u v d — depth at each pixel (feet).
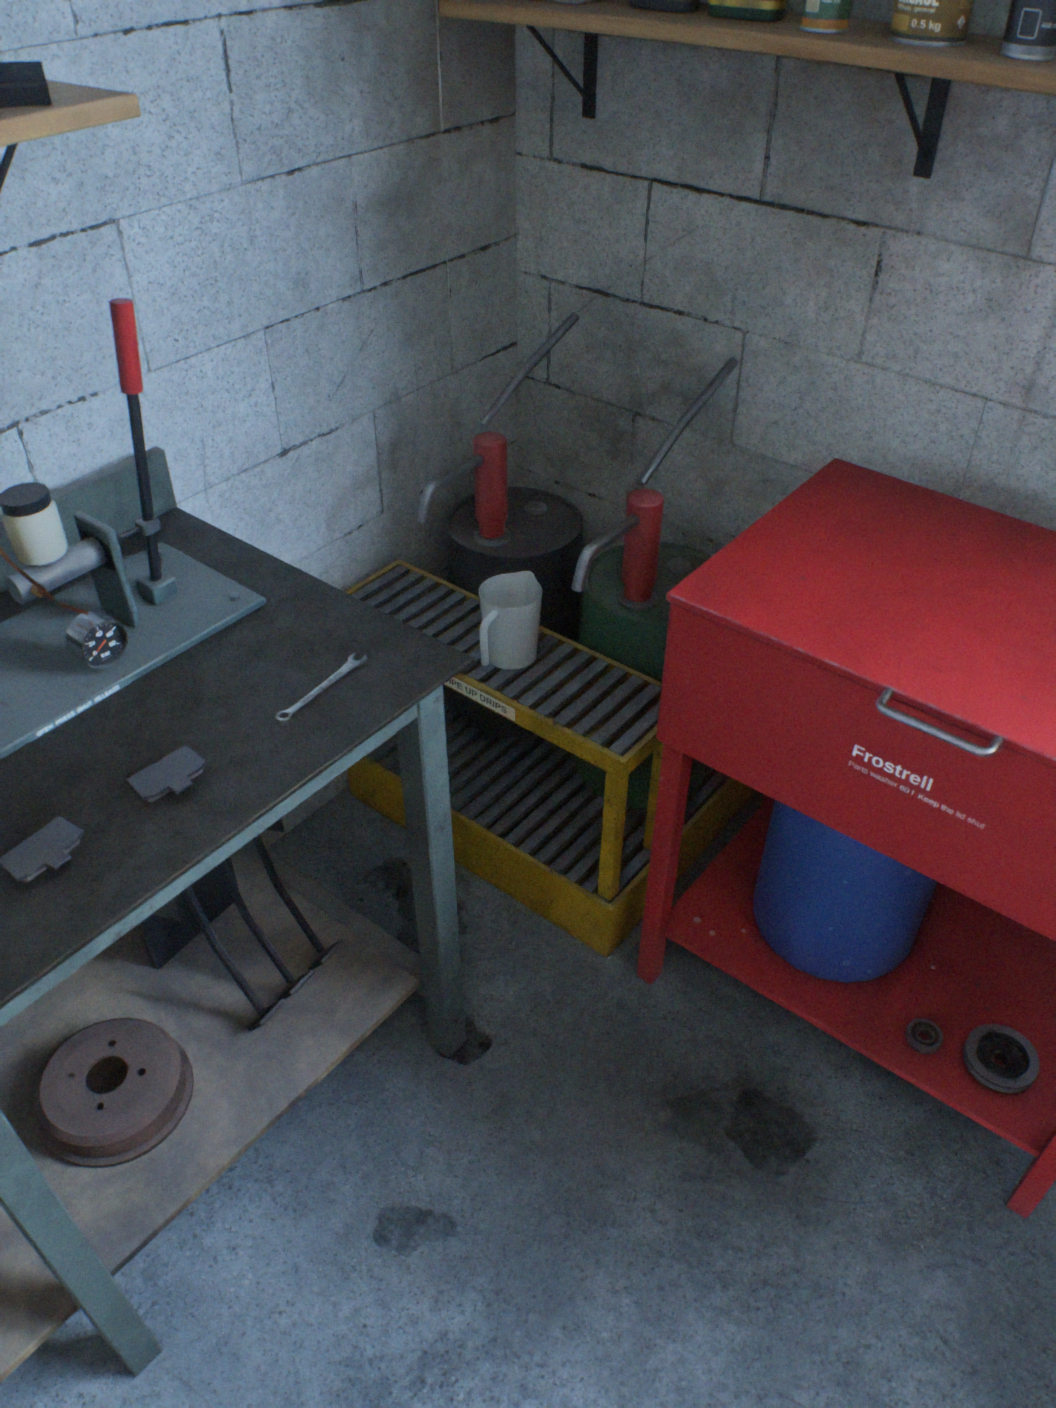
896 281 5.515
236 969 5.502
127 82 4.479
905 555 5.025
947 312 5.429
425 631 6.573
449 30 5.752
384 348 6.405
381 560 7.217
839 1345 5.024
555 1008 6.512
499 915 7.064
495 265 6.876
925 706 4.196
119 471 5.109
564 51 6.016
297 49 5.066
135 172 4.688
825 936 5.824
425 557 7.590
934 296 5.429
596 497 7.675
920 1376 4.909
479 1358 4.989
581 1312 5.153
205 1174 5.022
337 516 6.695
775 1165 5.735
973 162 4.975
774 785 4.988
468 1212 5.539
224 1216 5.509
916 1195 5.596
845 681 4.409
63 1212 3.953
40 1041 5.567
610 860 6.298
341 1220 5.501
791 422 6.353
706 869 6.709
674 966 6.751
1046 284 5.053
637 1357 4.993
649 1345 5.034
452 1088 6.095
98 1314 4.421
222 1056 5.515
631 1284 5.257
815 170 5.477
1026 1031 5.792
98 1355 4.970
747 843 6.878
